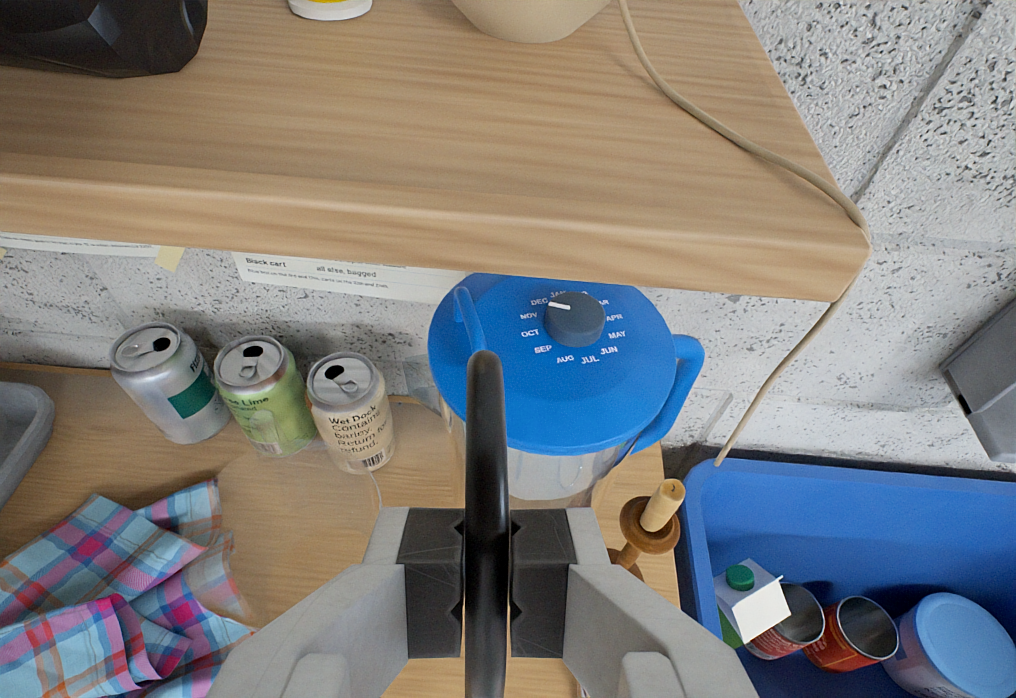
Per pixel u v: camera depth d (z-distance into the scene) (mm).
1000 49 291
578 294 317
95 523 469
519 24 180
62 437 534
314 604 70
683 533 545
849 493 595
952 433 573
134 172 133
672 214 133
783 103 173
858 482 580
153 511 475
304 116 154
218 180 133
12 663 386
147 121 148
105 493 500
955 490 580
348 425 446
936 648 676
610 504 518
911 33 289
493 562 87
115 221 138
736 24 214
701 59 191
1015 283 412
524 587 81
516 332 313
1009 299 425
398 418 566
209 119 150
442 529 88
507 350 305
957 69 300
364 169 139
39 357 584
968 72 301
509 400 286
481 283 342
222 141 144
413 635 83
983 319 443
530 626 84
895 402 538
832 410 556
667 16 215
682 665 62
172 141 142
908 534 651
